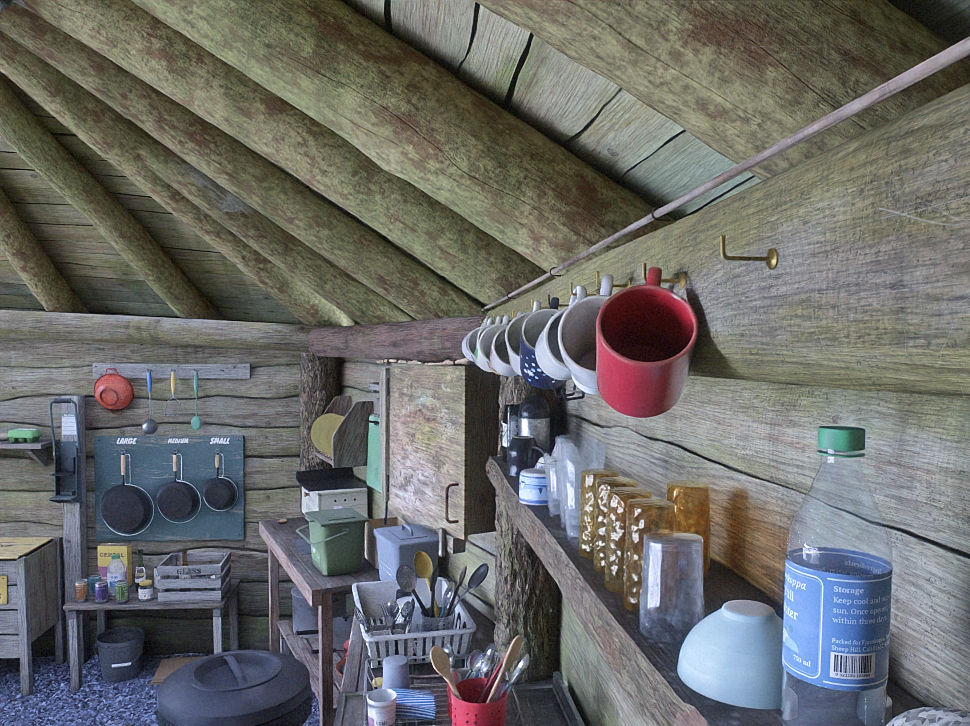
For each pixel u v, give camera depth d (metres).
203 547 4.261
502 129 1.210
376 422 3.538
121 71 2.216
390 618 2.124
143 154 2.830
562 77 1.067
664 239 0.694
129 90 2.229
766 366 0.518
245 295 4.229
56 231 3.598
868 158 0.385
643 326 0.662
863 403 0.712
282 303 3.889
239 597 4.272
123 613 4.201
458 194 1.235
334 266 3.345
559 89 1.108
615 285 0.799
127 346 4.173
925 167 0.340
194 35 1.180
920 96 0.548
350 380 4.081
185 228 3.589
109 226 3.299
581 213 1.224
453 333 2.283
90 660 4.166
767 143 0.595
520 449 1.708
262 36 1.140
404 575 2.145
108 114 2.675
